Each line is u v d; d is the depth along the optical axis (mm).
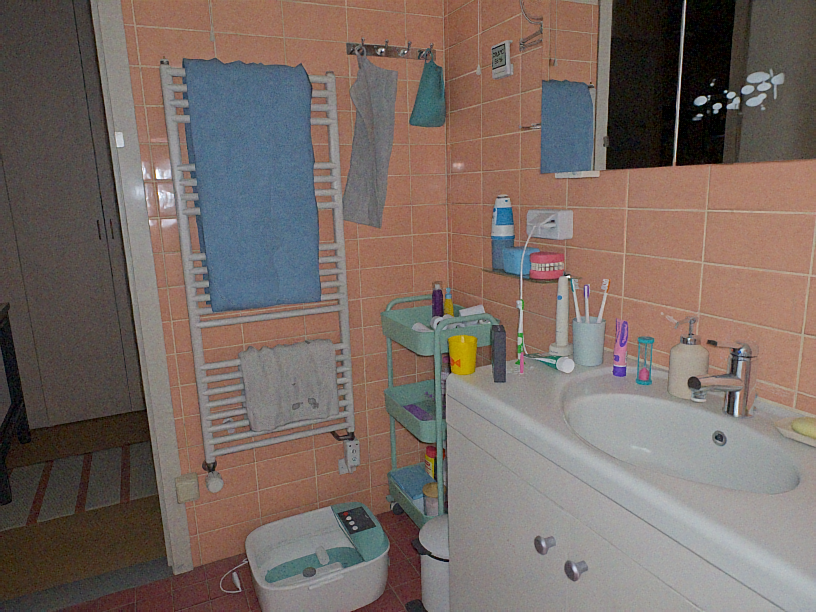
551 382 1177
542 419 995
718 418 1017
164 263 1667
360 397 2019
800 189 944
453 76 1888
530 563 1050
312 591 1552
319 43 1744
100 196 2951
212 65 1537
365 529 1712
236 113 1550
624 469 814
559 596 980
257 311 1809
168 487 1773
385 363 2039
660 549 760
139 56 1548
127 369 3154
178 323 1712
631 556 811
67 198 2890
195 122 1517
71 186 2888
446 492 1902
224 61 1639
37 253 2876
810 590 577
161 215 1639
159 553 1947
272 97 1594
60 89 2796
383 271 1971
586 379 1223
